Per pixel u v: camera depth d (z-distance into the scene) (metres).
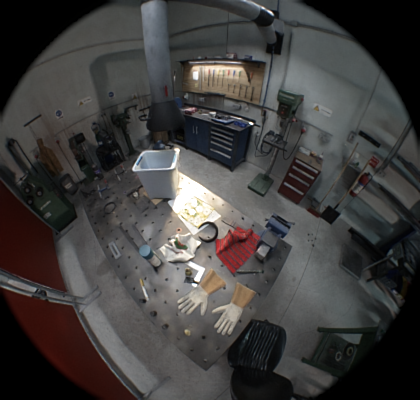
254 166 2.915
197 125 2.590
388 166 0.992
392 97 0.512
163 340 1.070
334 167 1.736
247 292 0.737
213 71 2.018
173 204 1.162
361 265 1.359
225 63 1.809
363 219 1.669
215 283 0.778
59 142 1.804
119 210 1.114
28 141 1.266
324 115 1.420
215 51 1.750
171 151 1.078
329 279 1.401
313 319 1.111
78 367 0.383
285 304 1.293
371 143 1.082
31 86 0.808
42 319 0.457
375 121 0.885
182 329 0.605
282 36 0.999
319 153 1.816
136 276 0.787
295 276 1.500
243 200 2.305
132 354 0.914
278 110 1.405
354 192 1.530
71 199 2.292
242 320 0.636
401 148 0.716
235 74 1.866
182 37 1.797
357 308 1.026
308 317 1.141
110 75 1.867
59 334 0.501
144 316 1.223
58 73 1.074
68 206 1.885
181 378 0.794
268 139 1.786
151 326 1.158
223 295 0.735
